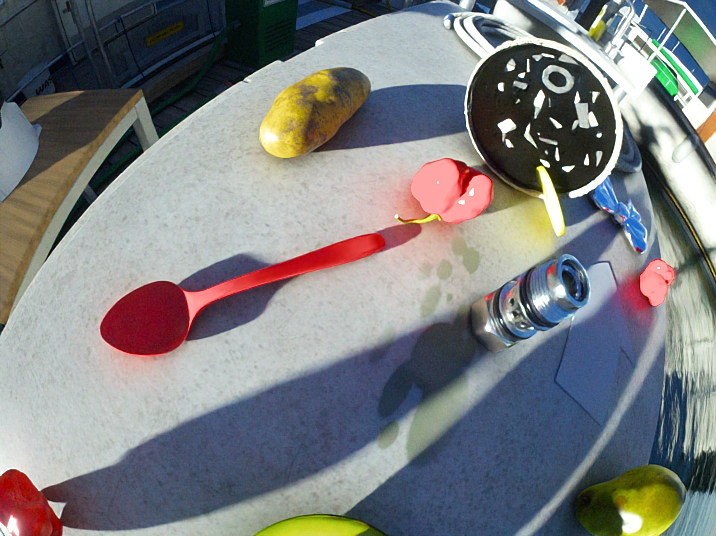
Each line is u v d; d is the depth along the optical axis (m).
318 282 0.153
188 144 0.175
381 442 0.127
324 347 0.142
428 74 0.249
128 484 0.102
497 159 0.198
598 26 0.473
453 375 0.143
